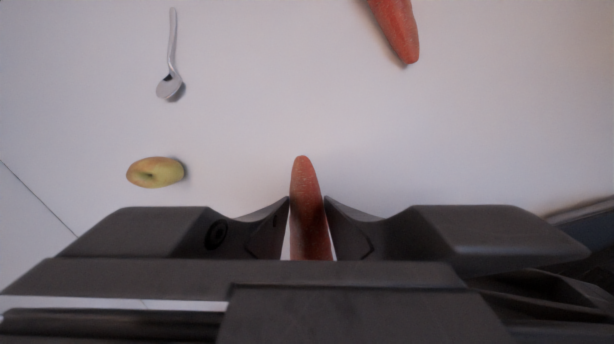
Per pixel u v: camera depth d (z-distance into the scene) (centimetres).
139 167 23.0
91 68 28.5
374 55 21.4
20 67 30.9
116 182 32.8
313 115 24.1
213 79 25.4
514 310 7.1
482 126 21.1
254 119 25.7
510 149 21.1
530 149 20.7
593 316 6.0
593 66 18.3
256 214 7.9
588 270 18.4
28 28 28.9
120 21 26.0
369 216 7.1
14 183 36.4
